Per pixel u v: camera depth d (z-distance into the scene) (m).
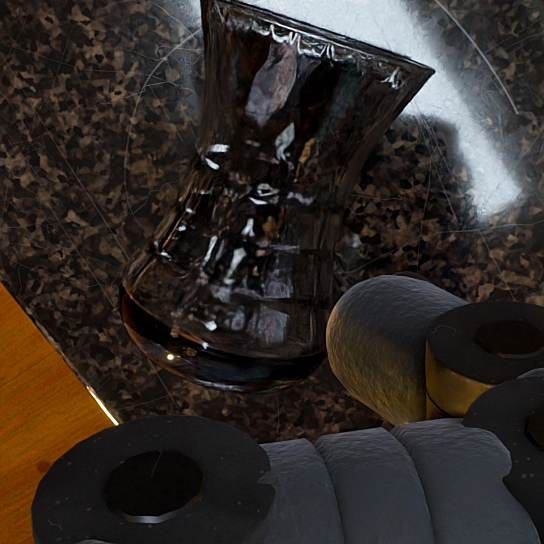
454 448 0.088
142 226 0.243
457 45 0.225
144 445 0.090
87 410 1.146
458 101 0.229
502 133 0.231
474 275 0.242
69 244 0.246
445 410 0.129
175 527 0.080
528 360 0.126
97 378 0.257
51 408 1.147
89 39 0.230
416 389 0.136
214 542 0.078
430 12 0.224
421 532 0.082
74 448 0.091
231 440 0.090
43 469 1.173
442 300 0.143
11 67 0.233
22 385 1.140
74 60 0.232
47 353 1.126
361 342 0.145
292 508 0.083
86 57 0.231
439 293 0.147
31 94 0.235
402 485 0.084
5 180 0.242
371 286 0.150
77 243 0.246
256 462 0.087
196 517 0.081
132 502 0.082
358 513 0.083
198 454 0.089
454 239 0.240
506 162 0.233
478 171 0.234
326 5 0.224
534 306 0.139
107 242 0.245
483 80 0.228
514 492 0.084
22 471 1.176
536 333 0.131
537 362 0.126
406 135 0.233
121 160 0.238
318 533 0.081
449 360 0.127
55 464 0.089
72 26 0.229
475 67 0.227
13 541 1.207
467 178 0.235
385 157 0.234
